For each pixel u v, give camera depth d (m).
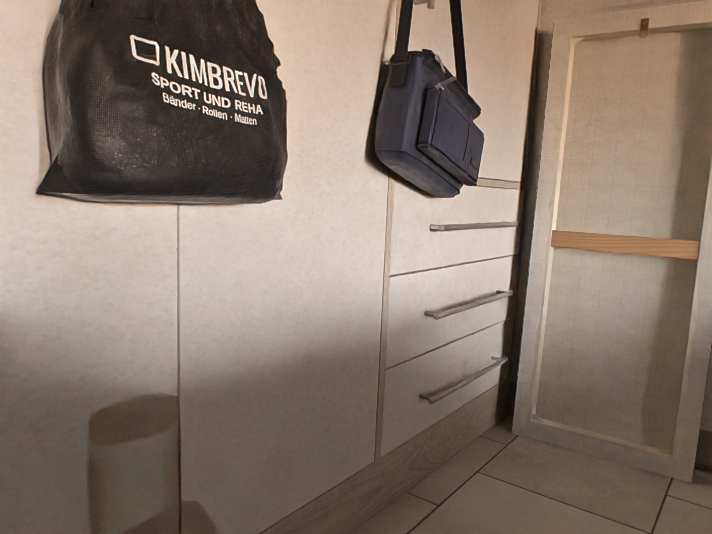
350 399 0.893
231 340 0.674
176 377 0.616
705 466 1.221
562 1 1.332
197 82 0.473
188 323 0.620
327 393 0.842
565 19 1.277
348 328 0.866
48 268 0.490
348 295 0.856
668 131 1.198
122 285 0.550
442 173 0.898
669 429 1.214
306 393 0.802
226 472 0.693
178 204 0.594
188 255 0.610
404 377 1.025
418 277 1.023
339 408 0.872
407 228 0.972
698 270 1.144
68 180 0.432
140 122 0.434
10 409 0.478
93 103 0.418
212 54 0.490
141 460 0.591
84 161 0.425
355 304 0.873
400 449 1.046
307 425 0.812
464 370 1.238
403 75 0.807
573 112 1.309
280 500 0.783
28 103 0.461
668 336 1.210
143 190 0.454
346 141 0.807
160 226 0.577
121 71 0.427
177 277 0.606
